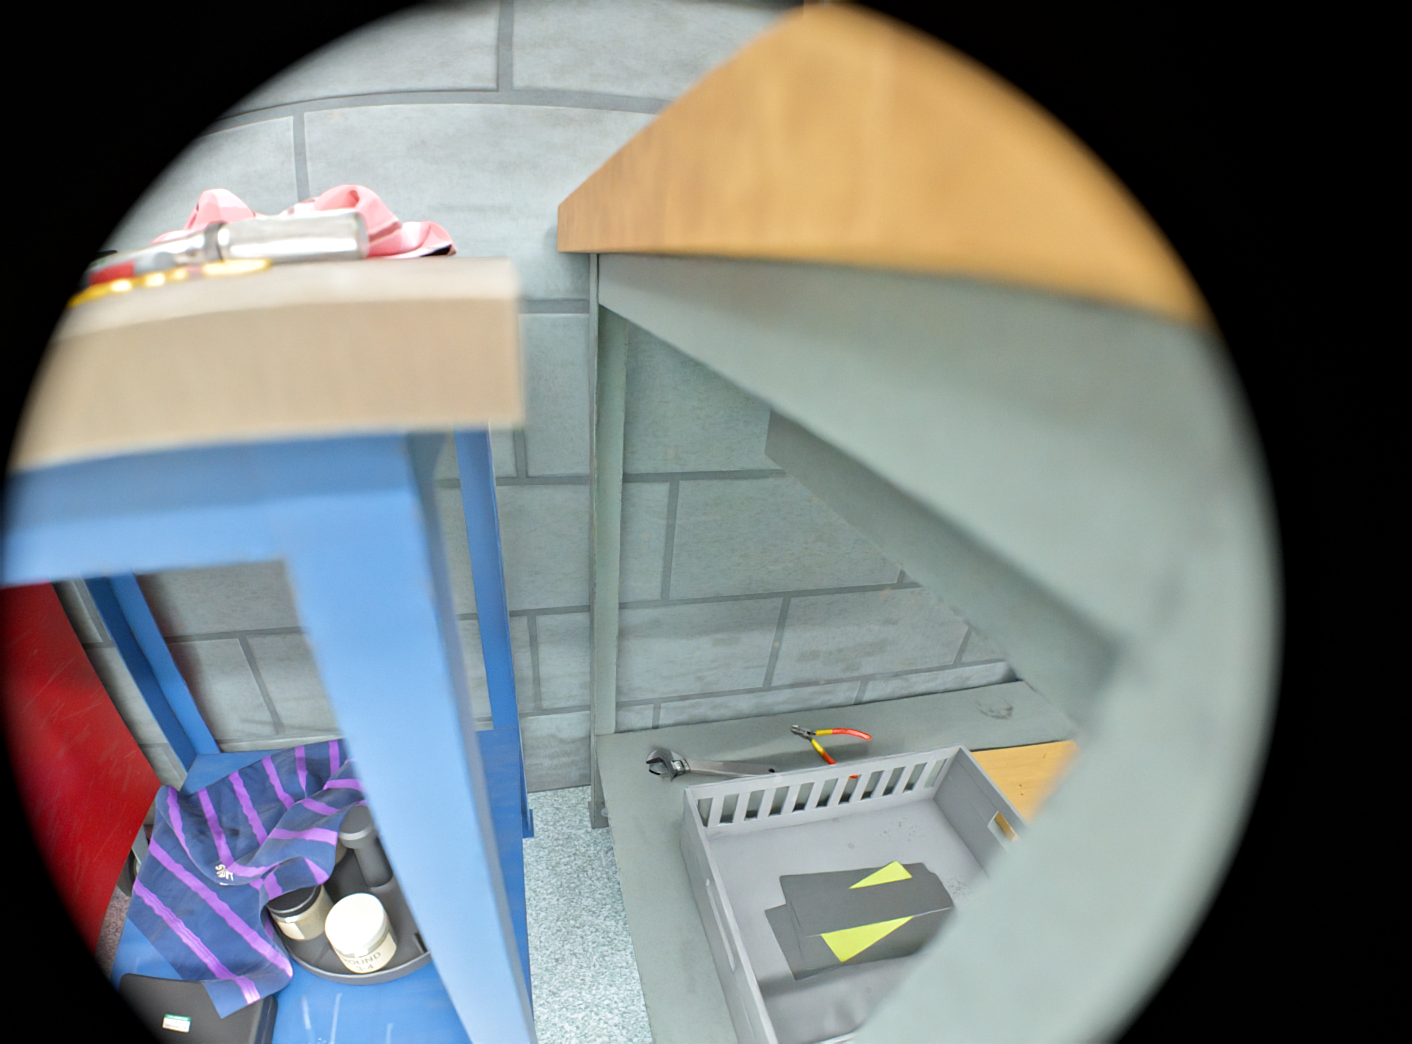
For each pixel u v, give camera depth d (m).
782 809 0.742
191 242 0.256
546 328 0.605
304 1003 0.509
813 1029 0.547
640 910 0.665
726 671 0.947
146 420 0.099
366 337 0.101
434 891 0.251
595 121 0.503
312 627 0.165
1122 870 0.073
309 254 0.274
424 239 0.422
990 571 0.278
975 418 0.102
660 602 0.841
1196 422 0.061
